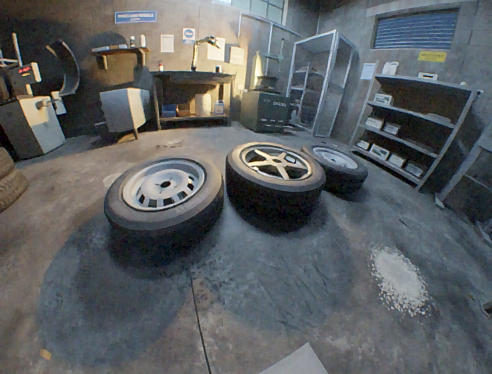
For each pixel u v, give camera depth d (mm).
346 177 751
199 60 1857
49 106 873
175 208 409
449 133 697
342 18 1470
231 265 413
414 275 290
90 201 527
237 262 425
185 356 166
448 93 589
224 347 199
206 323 247
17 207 296
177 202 452
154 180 578
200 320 251
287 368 151
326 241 508
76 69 1057
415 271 303
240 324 253
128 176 528
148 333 191
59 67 906
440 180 853
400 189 951
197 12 1363
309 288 342
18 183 348
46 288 152
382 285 301
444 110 704
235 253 456
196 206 431
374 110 1594
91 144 1250
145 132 1731
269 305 302
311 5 1671
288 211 577
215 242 488
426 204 736
